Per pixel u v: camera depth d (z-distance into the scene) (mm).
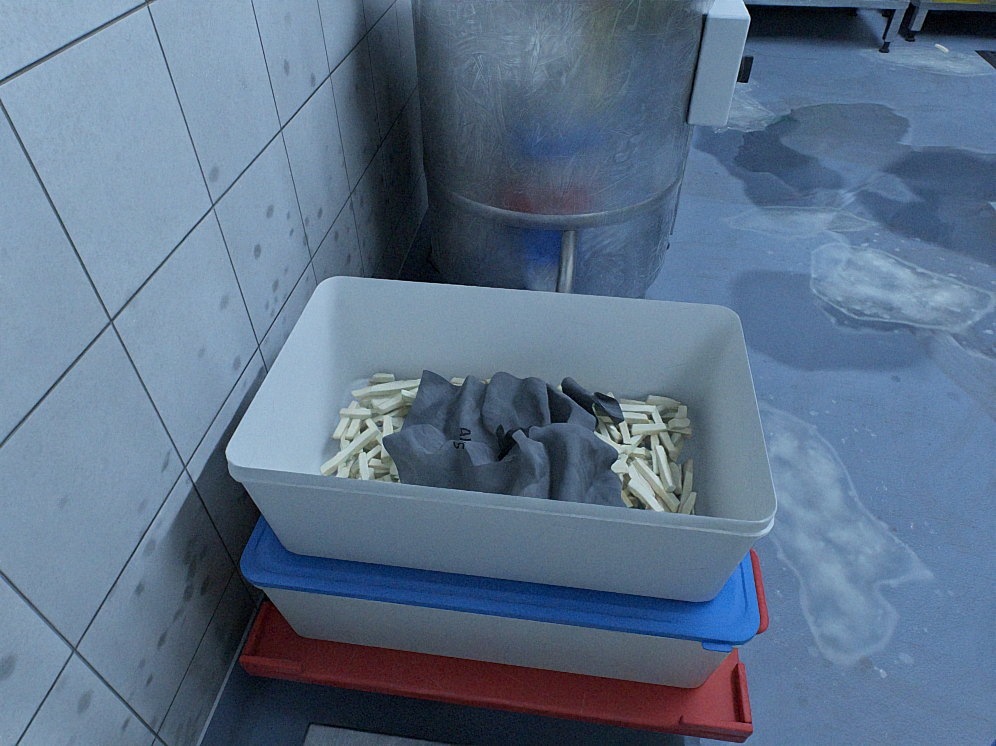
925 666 962
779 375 1406
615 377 886
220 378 778
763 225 1843
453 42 991
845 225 1841
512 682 815
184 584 740
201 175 703
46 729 551
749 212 1894
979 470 1221
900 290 1622
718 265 1702
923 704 924
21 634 516
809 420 1312
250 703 920
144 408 642
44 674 544
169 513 700
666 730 787
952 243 1773
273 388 726
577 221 1116
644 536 617
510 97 994
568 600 708
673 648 723
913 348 1467
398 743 816
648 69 981
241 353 823
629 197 1120
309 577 728
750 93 2537
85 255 548
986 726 903
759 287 1633
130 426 624
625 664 774
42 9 484
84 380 559
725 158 2140
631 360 865
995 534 1122
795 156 2149
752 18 3227
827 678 950
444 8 971
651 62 976
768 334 1503
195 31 670
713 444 810
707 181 2028
